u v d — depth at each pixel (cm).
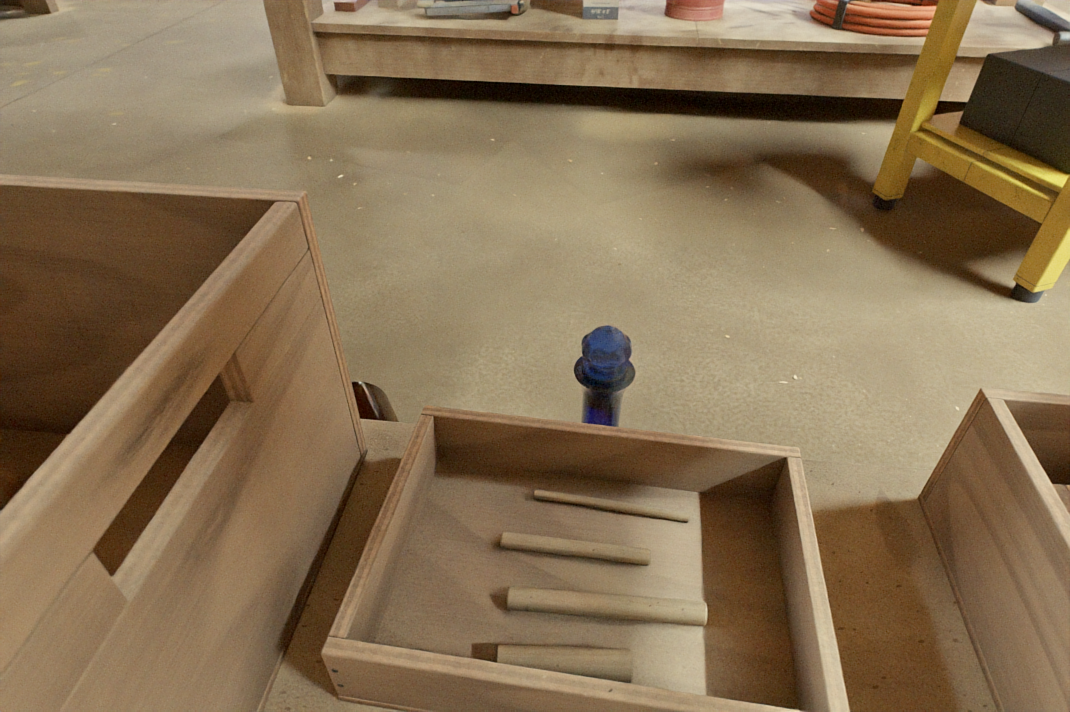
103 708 22.5
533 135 136.9
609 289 94.1
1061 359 82.8
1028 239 105.3
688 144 133.8
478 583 39.2
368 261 99.3
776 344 84.7
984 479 37.3
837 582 40.0
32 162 125.0
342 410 42.3
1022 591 33.2
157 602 25.0
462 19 140.8
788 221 109.5
